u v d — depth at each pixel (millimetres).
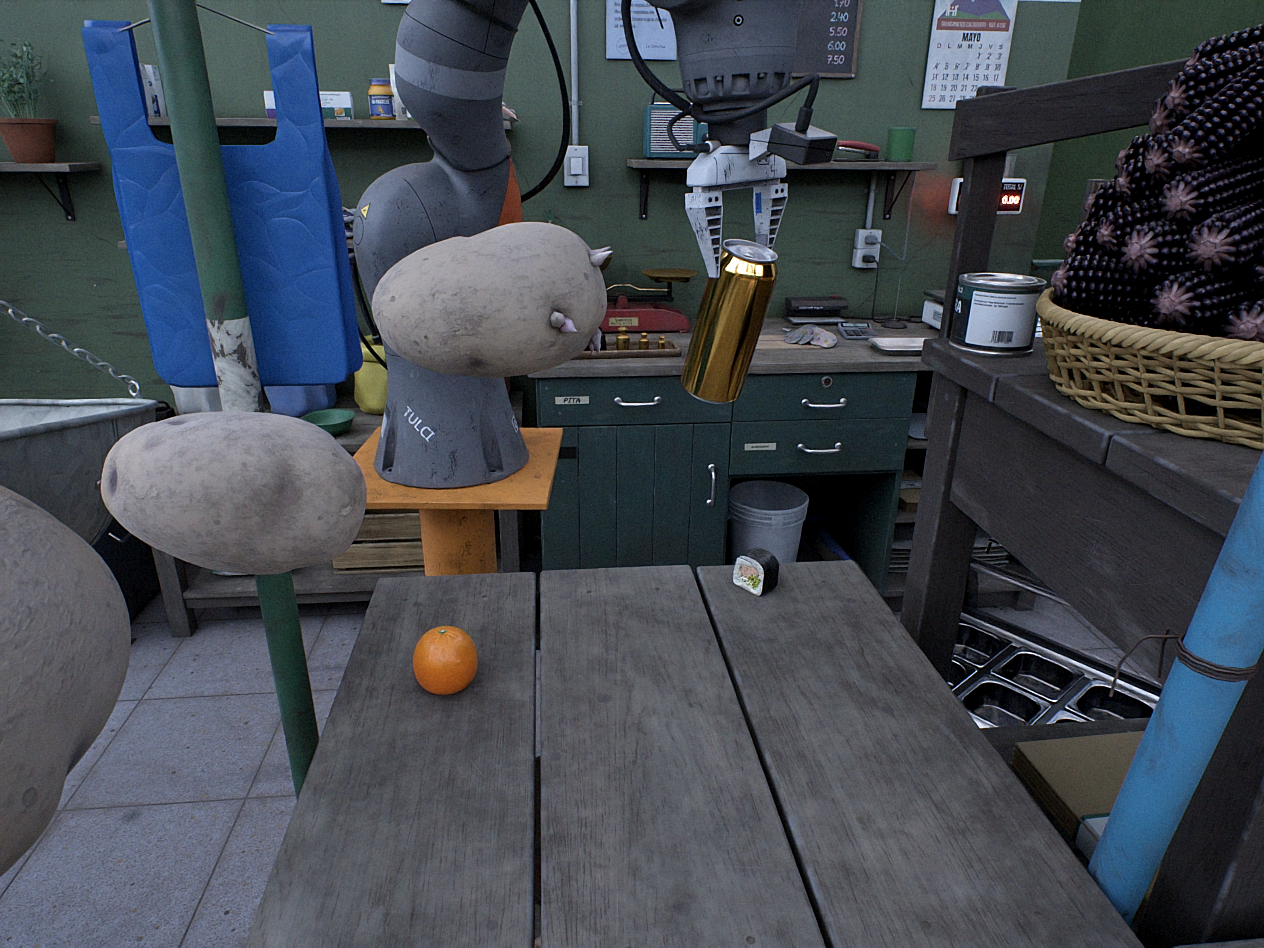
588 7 2399
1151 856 560
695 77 714
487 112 1039
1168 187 620
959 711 758
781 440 2330
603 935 541
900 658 836
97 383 2664
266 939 536
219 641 2489
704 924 550
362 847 607
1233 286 619
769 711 756
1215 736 509
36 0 2259
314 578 2547
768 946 535
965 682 1992
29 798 109
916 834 623
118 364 2648
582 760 694
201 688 2276
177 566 2432
